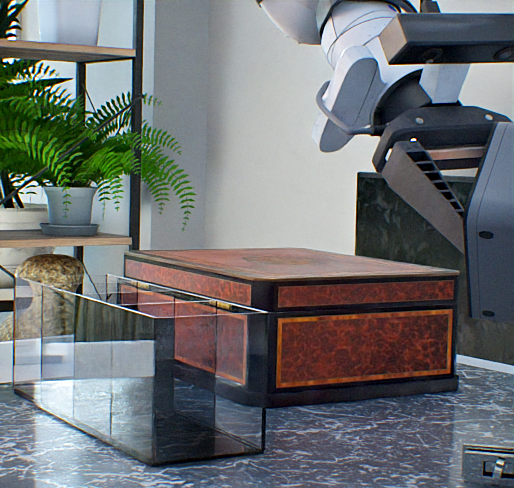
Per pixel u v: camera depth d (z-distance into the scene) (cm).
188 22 316.5
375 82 93.7
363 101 94.6
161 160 303.3
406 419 116.5
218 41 316.5
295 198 291.0
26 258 323.9
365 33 98.1
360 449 104.2
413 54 88.5
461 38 89.1
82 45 283.7
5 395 123.0
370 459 100.8
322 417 116.4
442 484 93.7
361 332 124.6
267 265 132.5
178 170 304.9
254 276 120.5
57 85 356.5
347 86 92.8
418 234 229.9
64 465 96.5
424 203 88.5
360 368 124.9
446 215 87.0
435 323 129.2
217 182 318.2
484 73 240.2
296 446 104.7
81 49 283.6
